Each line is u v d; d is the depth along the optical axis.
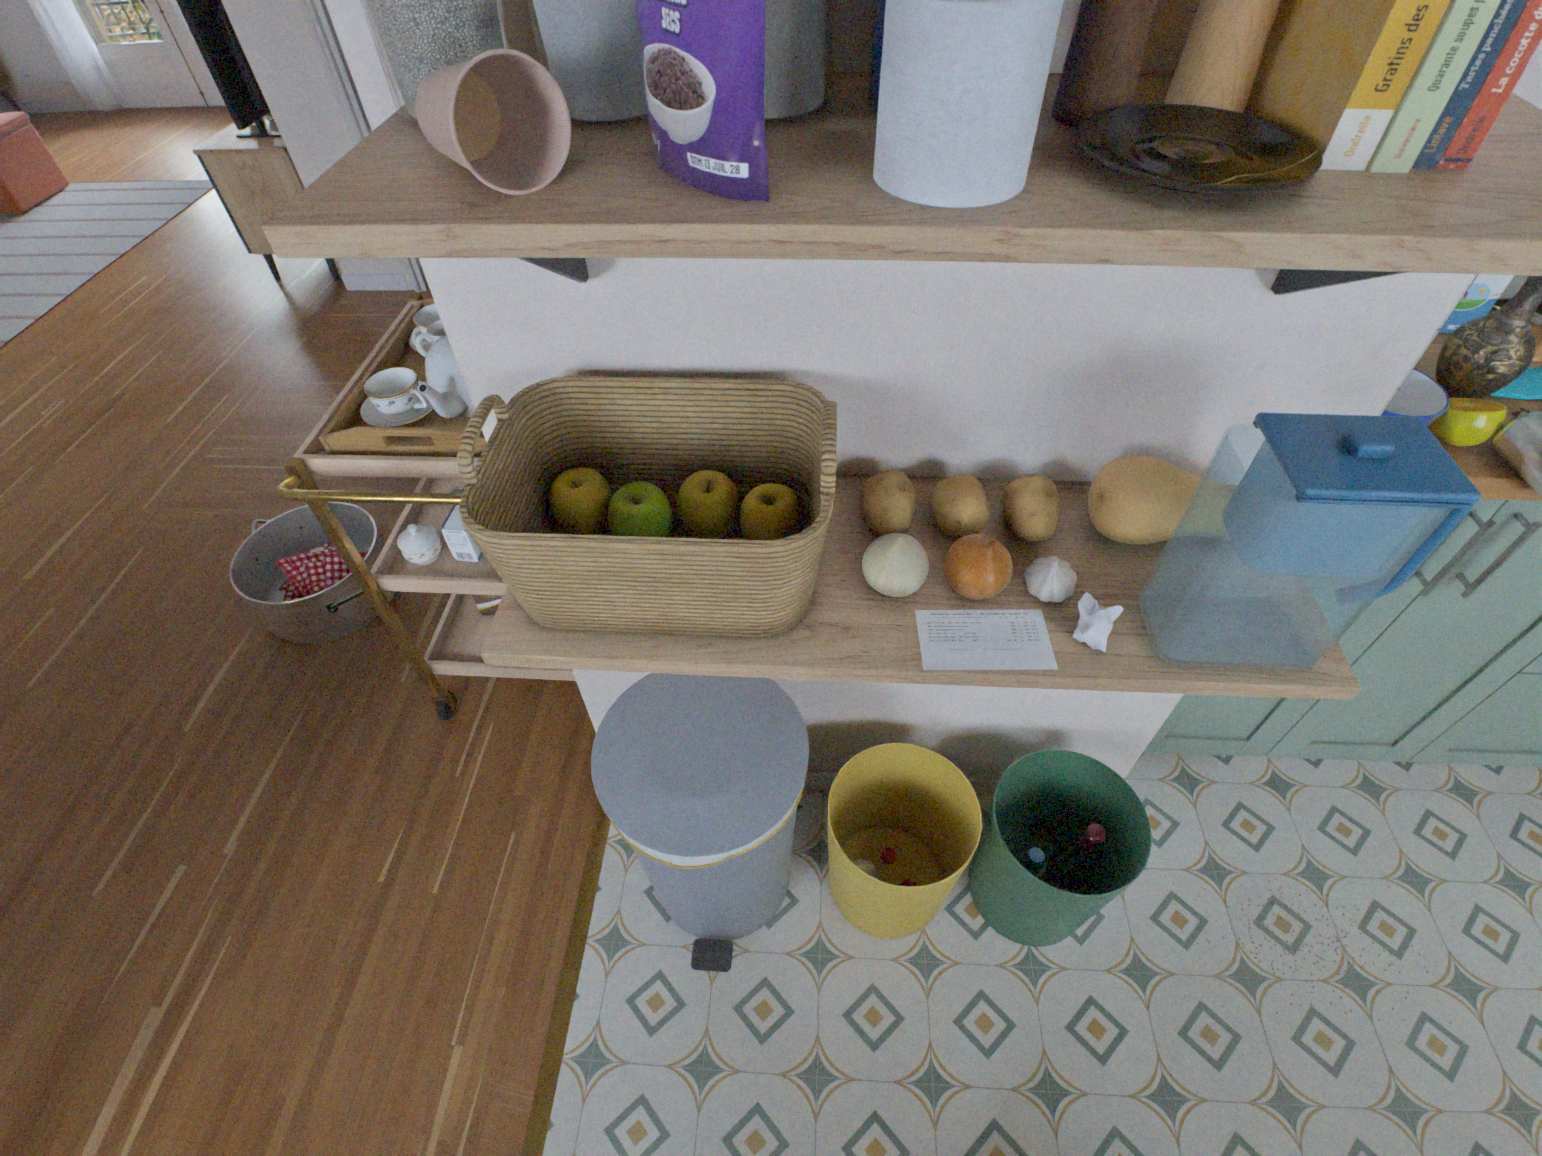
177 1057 1.337
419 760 1.729
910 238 0.453
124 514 2.301
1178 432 0.915
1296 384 0.855
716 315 0.839
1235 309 0.794
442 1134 1.259
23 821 1.639
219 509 2.307
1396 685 1.383
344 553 1.376
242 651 1.943
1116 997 1.380
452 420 1.324
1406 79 0.455
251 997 1.402
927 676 0.793
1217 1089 1.282
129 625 2.007
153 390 2.746
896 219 0.454
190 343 2.958
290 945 1.463
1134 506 0.838
